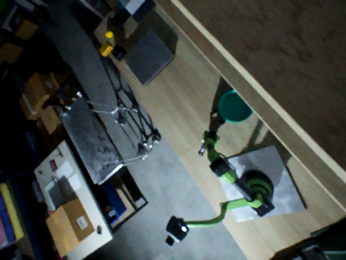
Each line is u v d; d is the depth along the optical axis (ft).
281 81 0.444
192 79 3.796
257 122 3.270
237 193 3.316
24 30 9.715
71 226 4.822
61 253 4.907
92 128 4.811
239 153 3.367
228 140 3.456
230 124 3.455
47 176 6.169
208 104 3.639
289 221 3.014
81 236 4.830
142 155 5.980
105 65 8.601
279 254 3.052
